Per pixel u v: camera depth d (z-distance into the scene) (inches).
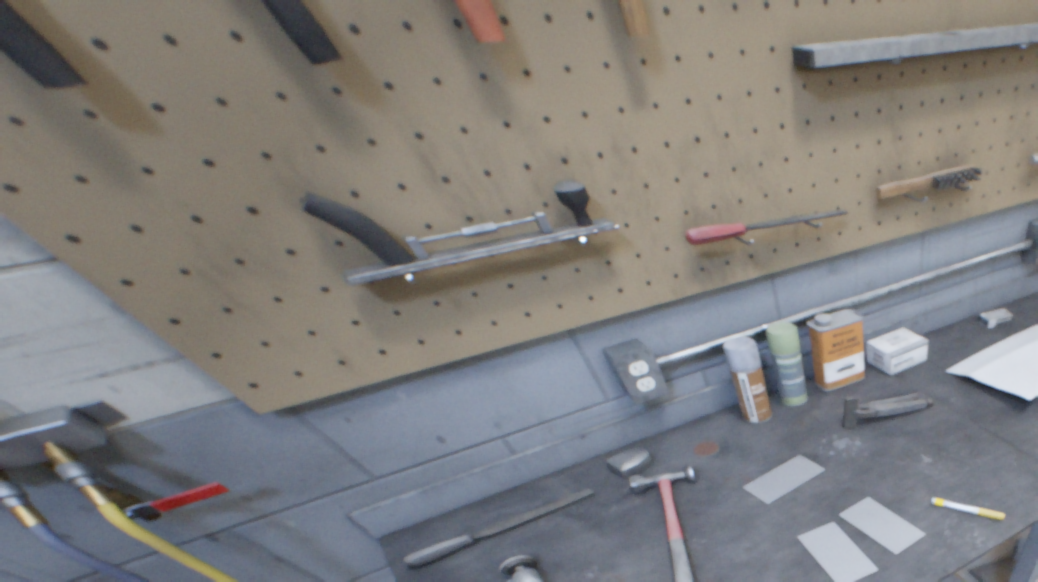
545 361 37.75
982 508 41.24
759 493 42.00
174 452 29.59
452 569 37.06
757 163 36.12
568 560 37.65
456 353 33.39
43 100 20.02
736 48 31.17
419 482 38.36
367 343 30.49
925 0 35.34
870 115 38.36
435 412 35.86
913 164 43.06
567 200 29.85
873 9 33.92
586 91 28.64
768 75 33.02
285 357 28.86
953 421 48.39
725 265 39.64
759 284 43.38
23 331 23.90
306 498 34.88
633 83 29.55
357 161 25.59
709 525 39.91
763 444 46.10
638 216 34.11
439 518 40.19
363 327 29.91
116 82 20.63
